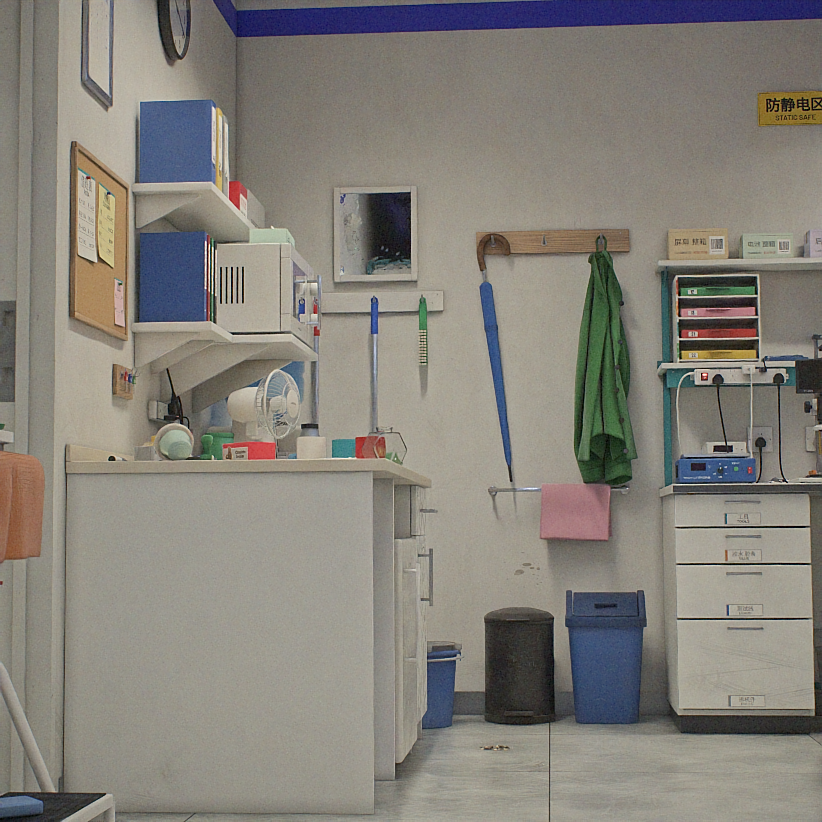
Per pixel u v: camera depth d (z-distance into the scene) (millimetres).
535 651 5374
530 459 5698
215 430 5218
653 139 5750
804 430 5627
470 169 5797
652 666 5607
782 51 5736
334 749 3658
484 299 5692
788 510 5060
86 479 3755
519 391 5720
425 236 5792
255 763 3671
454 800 3822
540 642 5386
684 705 5040
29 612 3607
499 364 5676
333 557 3693
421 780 4137
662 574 5629
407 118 5831
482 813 3641
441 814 3631
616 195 5746
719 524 5074
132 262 4388
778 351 5655
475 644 5664
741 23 5756
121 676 3712
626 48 5784
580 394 5569
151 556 3728
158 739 3694
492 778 4164
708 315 5484
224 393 5097
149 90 4600
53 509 3623
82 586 3736
